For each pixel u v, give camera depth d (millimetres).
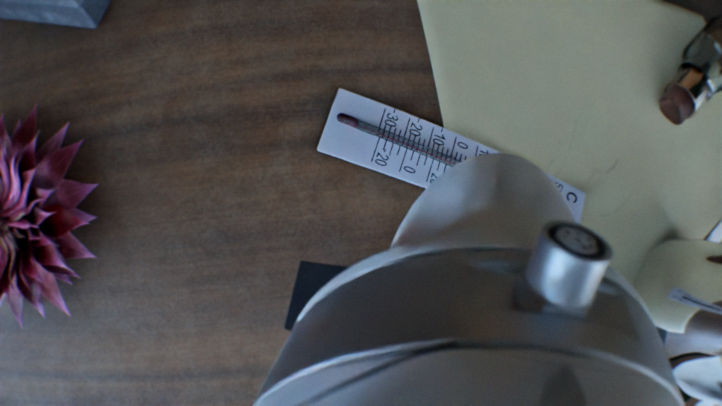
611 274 59
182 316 158
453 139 183
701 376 150
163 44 155
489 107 190
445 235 65
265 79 166
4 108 135
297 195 169
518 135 193
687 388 164
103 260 150
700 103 201
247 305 164
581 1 207
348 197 174
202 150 160
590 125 205
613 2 215
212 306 161
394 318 51
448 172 103
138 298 153
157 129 155
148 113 154
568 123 201
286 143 168
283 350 65
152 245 155
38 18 133
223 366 161
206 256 161
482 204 77
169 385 155
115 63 150
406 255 64
